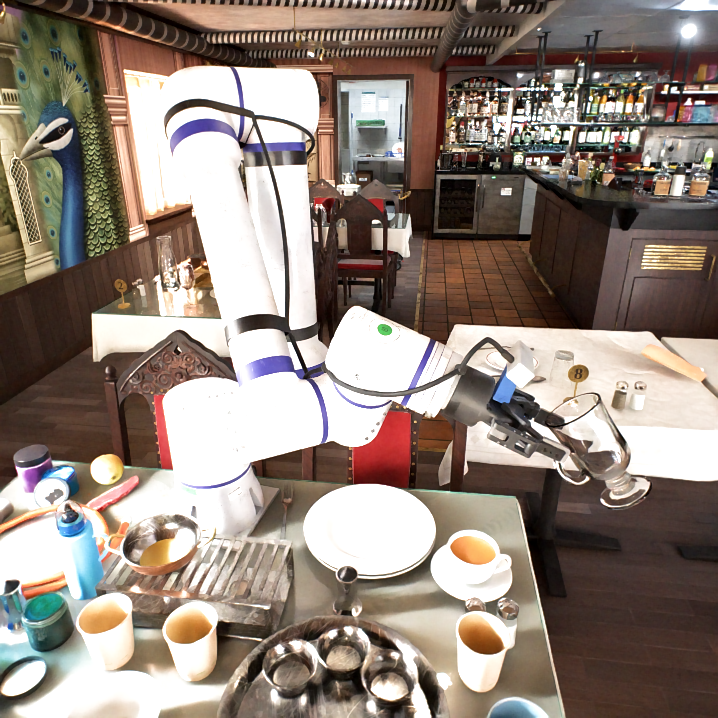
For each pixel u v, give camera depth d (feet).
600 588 6.402
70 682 2.777
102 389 11.200
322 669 2.808
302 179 3.328
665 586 6.426
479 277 19.040
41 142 11.352
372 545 3.561
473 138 24.393
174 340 4.773
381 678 2.753
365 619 2.987
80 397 10.881
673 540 7.126
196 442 3.425
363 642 2.851
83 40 12.534
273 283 3.447
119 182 14.257
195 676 2.734
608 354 6.561
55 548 3.649
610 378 5.954
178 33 14.930
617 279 12.187
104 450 9.126
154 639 3.005
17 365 10.980
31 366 11.374
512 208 24.092
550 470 6.628
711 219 11.452
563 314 15.396
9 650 2.946
